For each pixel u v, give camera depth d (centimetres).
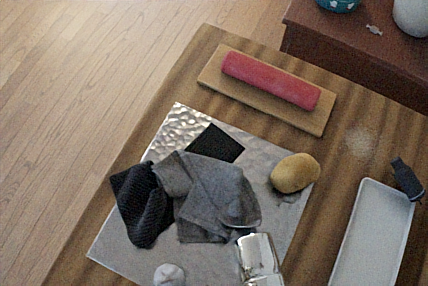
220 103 77.2
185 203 66.8
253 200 67.6
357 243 65.0
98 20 198.5
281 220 67.2
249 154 72.5
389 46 85.2
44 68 184.7
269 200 68.8
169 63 186.3
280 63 81.8
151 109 76.3
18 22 198.8
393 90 91.1
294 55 98.6
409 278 62.4
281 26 198.4
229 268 63.5
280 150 73.0
